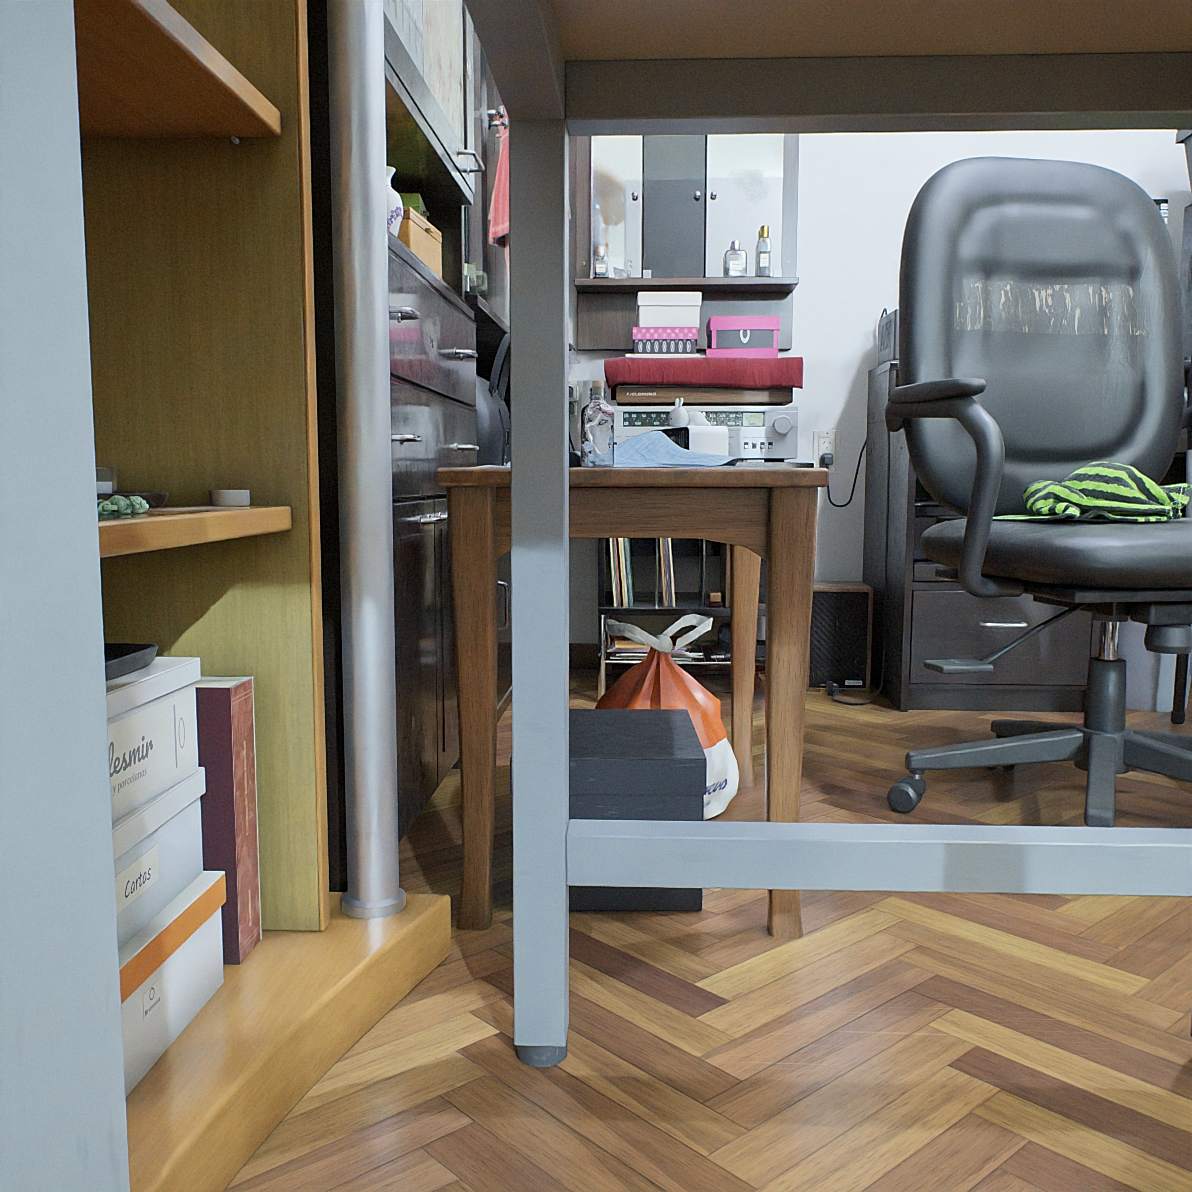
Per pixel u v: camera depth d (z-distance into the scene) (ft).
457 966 4.107
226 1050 3.024
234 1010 3.250
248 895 3.621
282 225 3.555
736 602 6.320
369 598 3.829
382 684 3.882
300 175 3.535
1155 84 3.017
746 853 3.305
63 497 0.428
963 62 3.032
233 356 3.610
